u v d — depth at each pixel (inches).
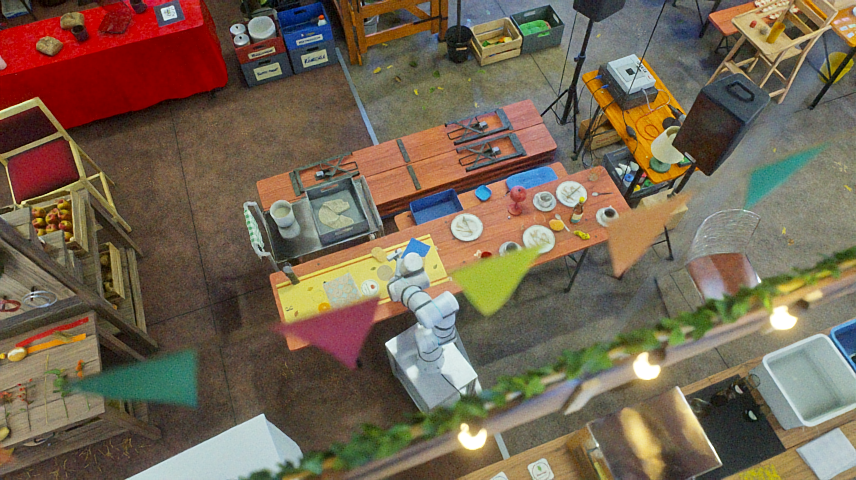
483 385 151.04
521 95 197.00
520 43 200.54
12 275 110.30
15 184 148.03
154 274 168.09
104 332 133.68
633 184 157.94
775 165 39.39
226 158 187.13
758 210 174.00
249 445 111.17
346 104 196.68
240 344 157.61
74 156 155.23
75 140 192.11
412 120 192.80
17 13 220.38
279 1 206.17
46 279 114.90
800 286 61.34
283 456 115.52
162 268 168.95
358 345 39.99
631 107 153.28
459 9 187.46
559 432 145.07
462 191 171.96
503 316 159.83
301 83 201.65
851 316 157.66
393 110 195.00
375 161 168.12
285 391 151.36
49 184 148.57
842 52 193.45
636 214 38.11
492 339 156.82
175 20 174.75
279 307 129.48
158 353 156.87
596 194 141.57
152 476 108.85
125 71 177.71
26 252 107.33
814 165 181.32
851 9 170.62
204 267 168.81
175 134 192.29
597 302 161.17
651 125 151.38
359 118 193.68
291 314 128.63
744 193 176.93
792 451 106.18
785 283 62.04
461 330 158.20
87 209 141.39
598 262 166.93
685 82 198.49
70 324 126.44
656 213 39.26
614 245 40.99
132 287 158.49
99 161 187.77
